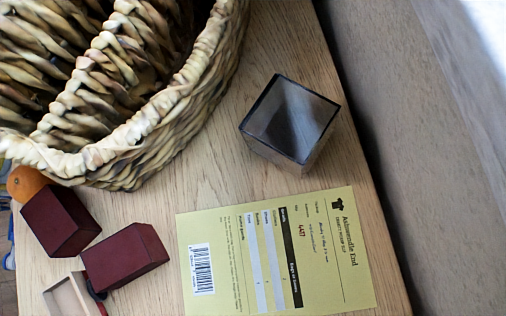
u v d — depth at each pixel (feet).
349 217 1.270
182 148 1.395
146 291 1.296
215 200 1.357
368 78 1.196
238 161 1.387
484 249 0.690
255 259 1.277
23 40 1.003
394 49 0.907
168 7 1.236
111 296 1.307
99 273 1.168
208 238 1.318
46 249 1.215
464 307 0.844
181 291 1.280
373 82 1.154
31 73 1.113
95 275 1.168
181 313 1.259
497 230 0.628
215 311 1.242
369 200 1.282
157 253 1.233
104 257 1.180
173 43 1.395
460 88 0.572
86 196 1.431
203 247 1.311
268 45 1.510
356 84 1.367
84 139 1.143
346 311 1.187
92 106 1.110
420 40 0.751
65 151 1.088
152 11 1.170
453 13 0.395
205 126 1.445
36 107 1.147
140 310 1.279
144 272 1.270
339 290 1.210
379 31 0.977
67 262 1.365
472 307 0.798
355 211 1.272
